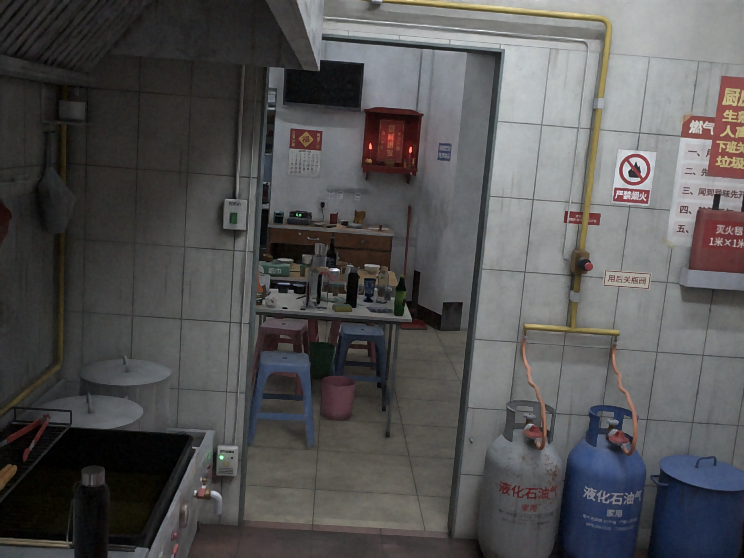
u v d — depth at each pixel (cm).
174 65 319.8
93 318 336.1
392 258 796.6
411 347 683.9
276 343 642.9
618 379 331.3
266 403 515.2
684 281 336.3
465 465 352.5
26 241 293.7
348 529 359.0
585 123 329.0
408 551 343.8
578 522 327.9
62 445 237.7
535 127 328.6
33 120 292.9
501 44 322.6
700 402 351.1
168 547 199.8
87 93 320.6
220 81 321.4
